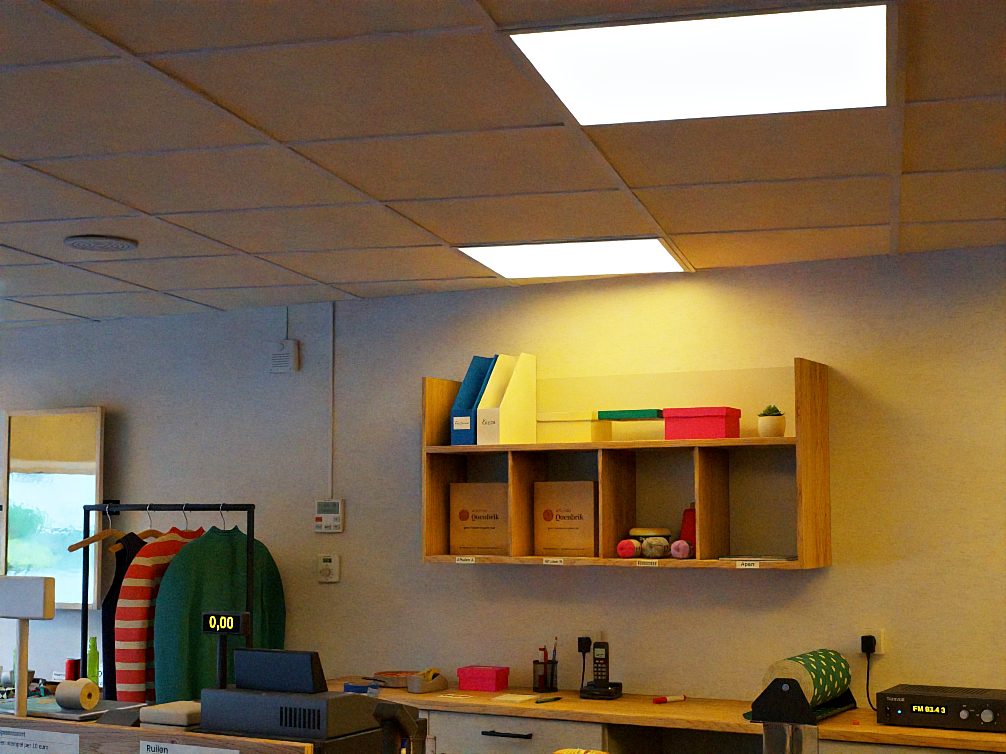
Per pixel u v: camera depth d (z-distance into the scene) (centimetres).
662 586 478.0
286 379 557.5
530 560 471.2
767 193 362.4
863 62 252.2
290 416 555.3
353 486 539.2
